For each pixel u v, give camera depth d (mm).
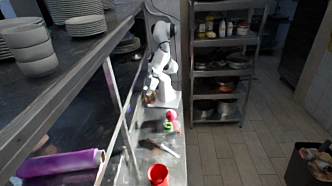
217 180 1926
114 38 786
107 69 790
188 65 2500
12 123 317
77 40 716
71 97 456
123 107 956
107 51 702
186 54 2455
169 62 1301
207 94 2249
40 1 3613
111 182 936
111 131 812
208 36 1901
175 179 1059
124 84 1157
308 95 2721
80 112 939
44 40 435
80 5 876
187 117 2788
